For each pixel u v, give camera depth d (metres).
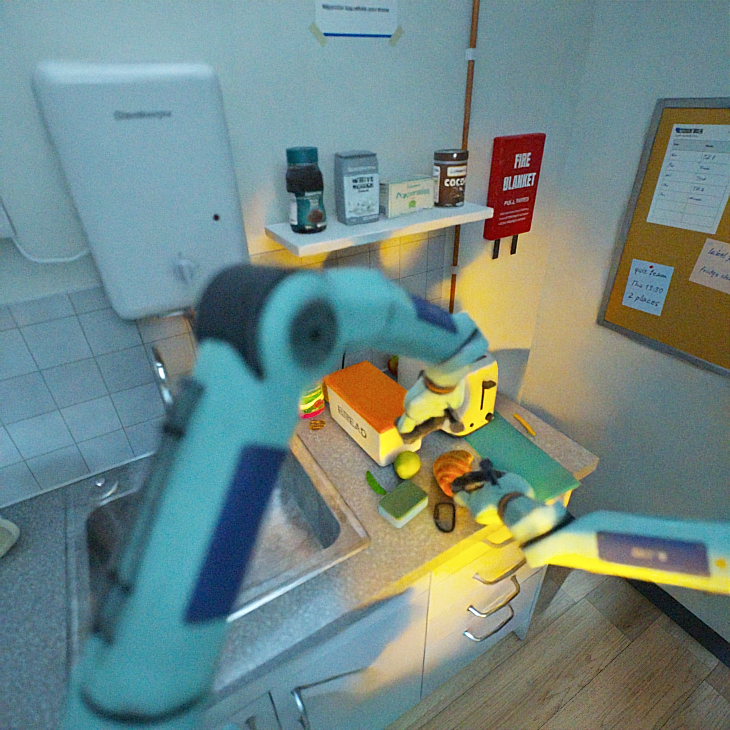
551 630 1.587
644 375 1.429
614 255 1.380
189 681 0.308
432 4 0.997
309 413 1.213
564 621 1.613
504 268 1.516
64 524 0.941
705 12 1.039
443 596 1.045
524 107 1.258
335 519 0.935
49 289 0.860
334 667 0.919
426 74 1.063
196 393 0.319
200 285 0.811
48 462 0.996
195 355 1.064
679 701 1.395
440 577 0.991
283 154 0.975
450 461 0.992
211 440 0.312
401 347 0.495
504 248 1.472
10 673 0.698
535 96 1.260
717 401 1.264
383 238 0.965
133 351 0.985
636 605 1.654
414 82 1.057
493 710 1.389
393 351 0.498
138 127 0.660
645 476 1.532
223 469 0.312
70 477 1.038
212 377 0.321
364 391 1.100
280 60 0.891
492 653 1.529
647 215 1.268
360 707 1.082
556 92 1.293
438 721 1.370
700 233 1.168
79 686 0.313
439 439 1.133
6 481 0.967
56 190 0.799
